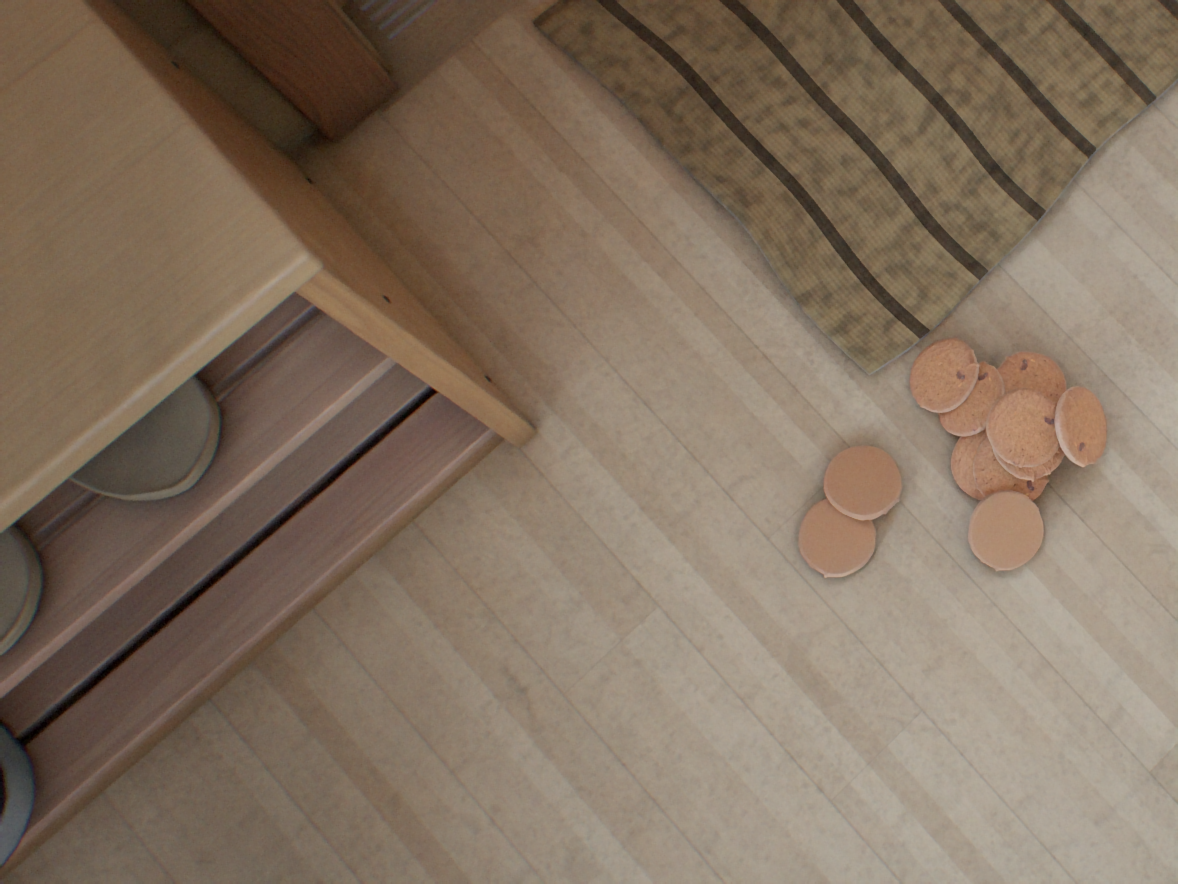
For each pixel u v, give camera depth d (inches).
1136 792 48.67
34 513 40.34
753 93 53.51
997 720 49.11
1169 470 50.98
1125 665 49.54
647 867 48.00
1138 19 54.23
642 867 48.00
